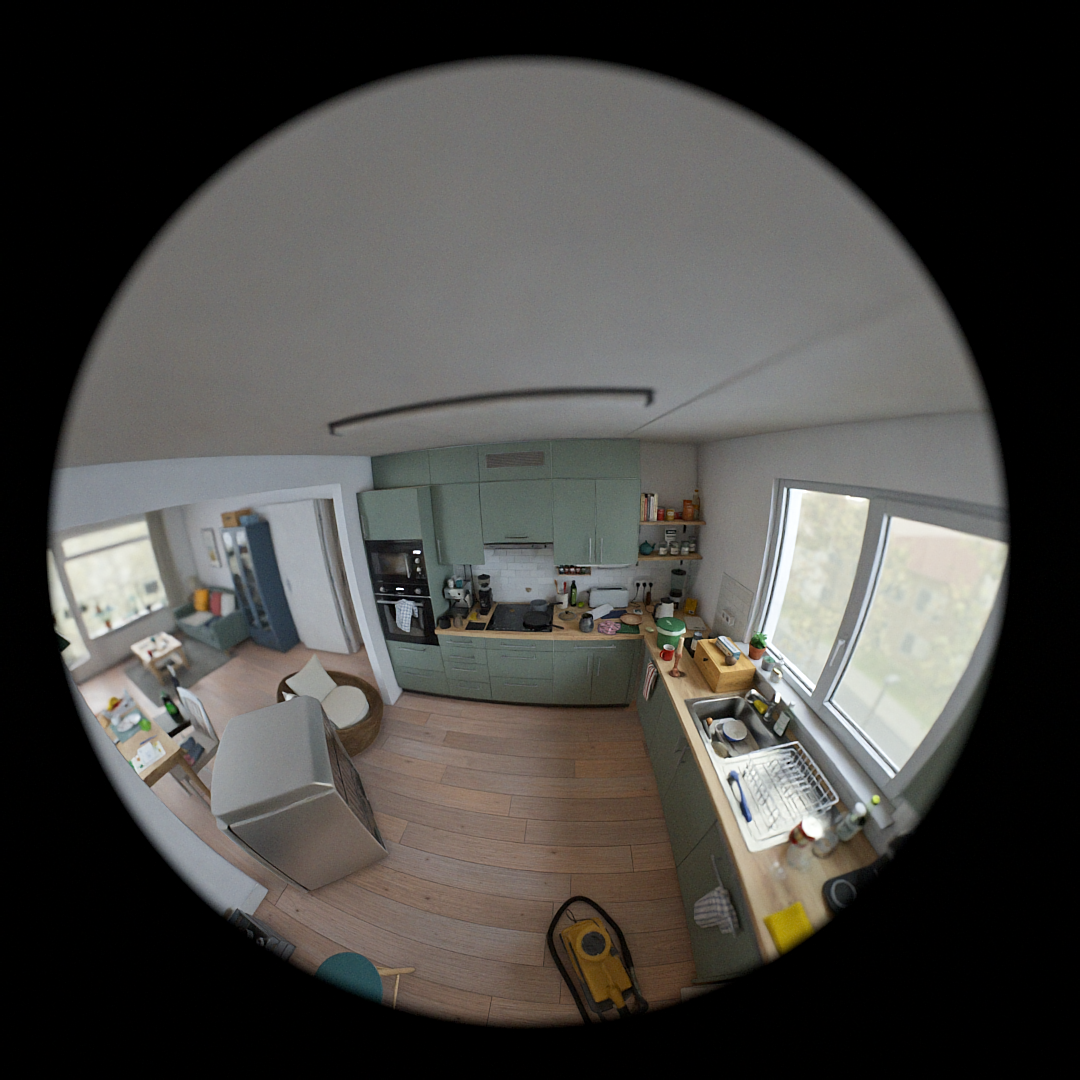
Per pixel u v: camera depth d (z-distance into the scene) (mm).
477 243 213
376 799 1504
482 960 606
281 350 336
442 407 854
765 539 1424
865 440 682
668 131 78
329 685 2149
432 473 2306
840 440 812
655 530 2520
